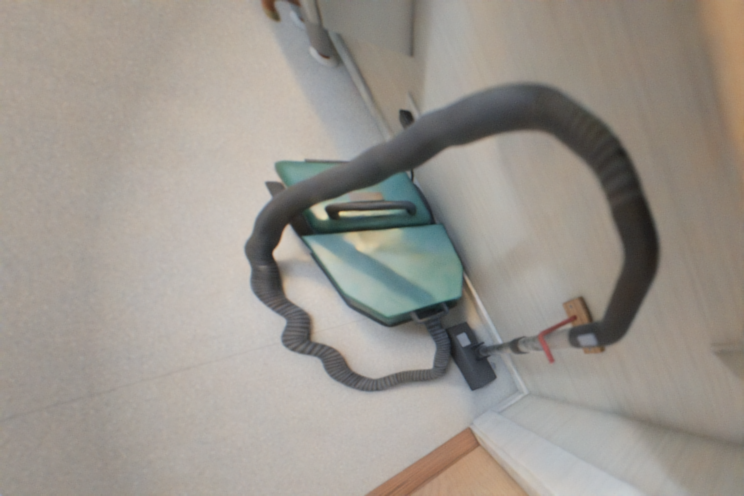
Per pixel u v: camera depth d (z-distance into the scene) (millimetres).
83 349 430
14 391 392
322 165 519
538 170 382
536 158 374
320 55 680
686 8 194
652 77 229
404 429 710
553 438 548
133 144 485
